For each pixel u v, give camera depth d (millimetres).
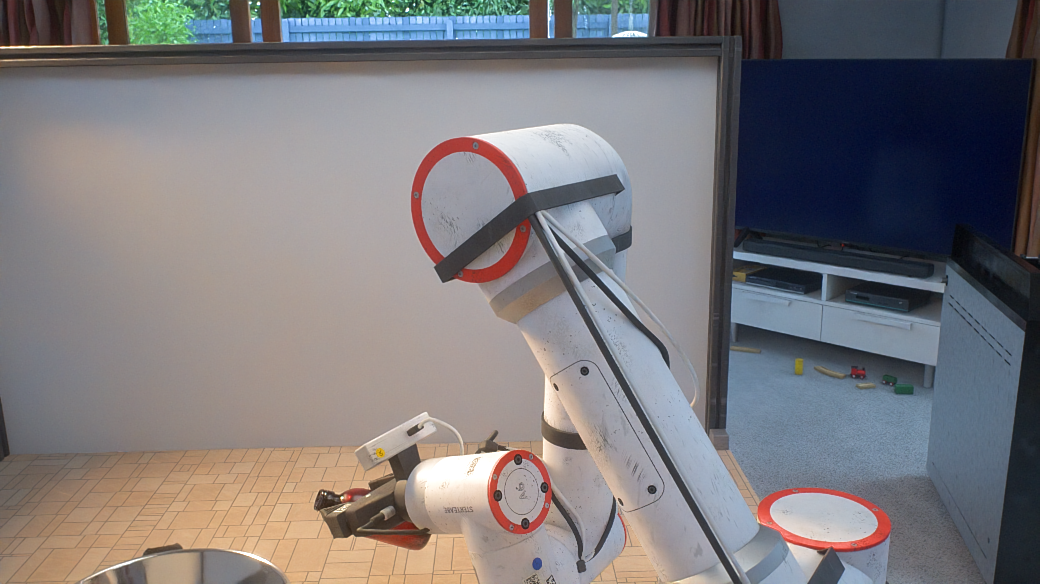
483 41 1407
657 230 1520
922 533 2841
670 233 1522
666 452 669
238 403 1568
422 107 1458
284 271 1515
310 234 1501
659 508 729
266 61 1403
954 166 3950
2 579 1197
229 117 1451
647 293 1546
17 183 1465
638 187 1501
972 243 2894
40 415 1561
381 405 1578
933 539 2805
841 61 4212
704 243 1528
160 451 1582
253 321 1534
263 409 1573
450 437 1597
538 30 4797
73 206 1477
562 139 797
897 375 4212
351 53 1411
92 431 1572
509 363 1568
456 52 1411
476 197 740
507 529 879
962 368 2823
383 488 1028
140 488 1447
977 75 3817
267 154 1467
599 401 738
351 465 1519
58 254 1495
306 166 1474
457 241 760
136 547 1273
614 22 14768
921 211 4085
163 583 1147
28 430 1567
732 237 1496
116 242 1493
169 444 1582
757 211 4663
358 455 987
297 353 1550
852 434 3578
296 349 1548
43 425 1566
